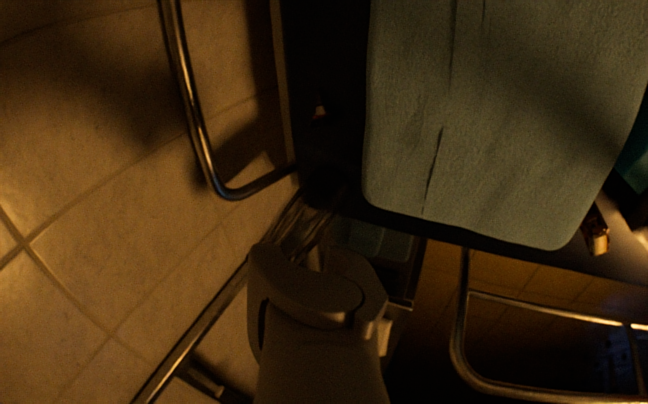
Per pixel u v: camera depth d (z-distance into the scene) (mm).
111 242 296
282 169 520
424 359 2370
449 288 1630
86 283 261
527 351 1682
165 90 330
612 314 1124
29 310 179
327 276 159
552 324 1412
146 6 254
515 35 170
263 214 655
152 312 376
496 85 201
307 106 399
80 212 248
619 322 285
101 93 242
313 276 156
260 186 489
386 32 222
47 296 205
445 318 1834
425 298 1788
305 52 349
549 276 1233
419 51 217
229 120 473
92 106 236
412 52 221
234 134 496
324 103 385
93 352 266
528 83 187
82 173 243
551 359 1620
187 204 423
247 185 477
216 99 429
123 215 310
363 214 479
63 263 229
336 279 157
